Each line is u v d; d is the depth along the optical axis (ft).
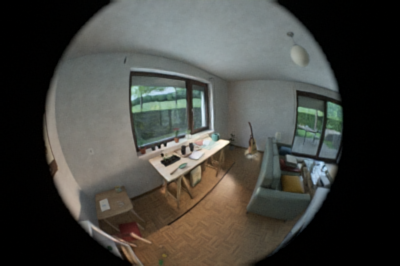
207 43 3.006
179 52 3.773
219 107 8.915
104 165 2.569
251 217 2.292
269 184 2.249
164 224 2.431
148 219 2.518
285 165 3.266
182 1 0.709
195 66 5.806
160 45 2.887
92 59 1.403
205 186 5.184
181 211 3.333
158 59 3.865
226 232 1.897
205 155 4.603
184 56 4.263
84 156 1.795
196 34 2.373
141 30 1.593
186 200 4.100
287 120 5.862
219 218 2.764
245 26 1.458
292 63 2.233
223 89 9.258
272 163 3.052
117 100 2.927
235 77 7.838
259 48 2.505
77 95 1.365
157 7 0.780
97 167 2.269
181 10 1.077
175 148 5.604
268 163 3.149
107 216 1.064
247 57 3.707
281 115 6.302
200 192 4.695
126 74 2.949
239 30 1.775
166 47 3.144
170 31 2.062
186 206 3.675
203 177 6.094
